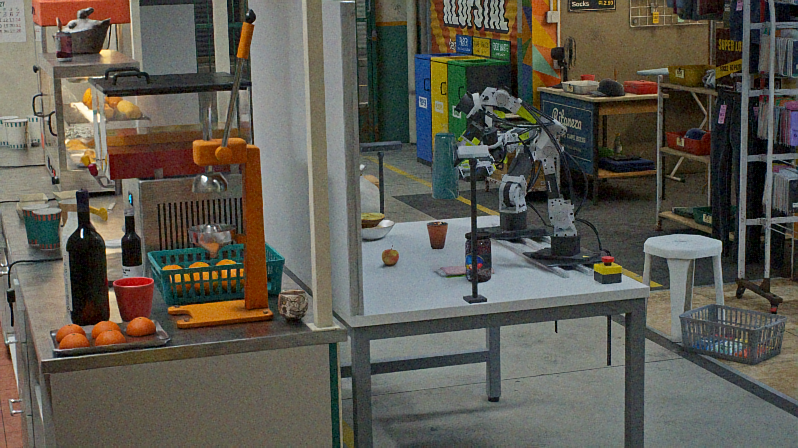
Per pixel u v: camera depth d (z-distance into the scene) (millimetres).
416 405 5850
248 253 3664
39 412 4336
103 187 4097
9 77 7479
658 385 6032
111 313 3747
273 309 3746
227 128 3553
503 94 4736
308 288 4802
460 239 5317
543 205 10342
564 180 11323
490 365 5833
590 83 10732
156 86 4002
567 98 10584
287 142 4867
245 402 3493
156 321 3591
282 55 4835
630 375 4554
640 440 4600
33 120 7283
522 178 5262
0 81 7469
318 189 3466
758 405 5736
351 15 4068
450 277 4688
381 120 13814
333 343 3537
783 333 6433
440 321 4323
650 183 11184
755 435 5386
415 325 4302
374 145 5527
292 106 4747
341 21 4062
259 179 3638
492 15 12000
